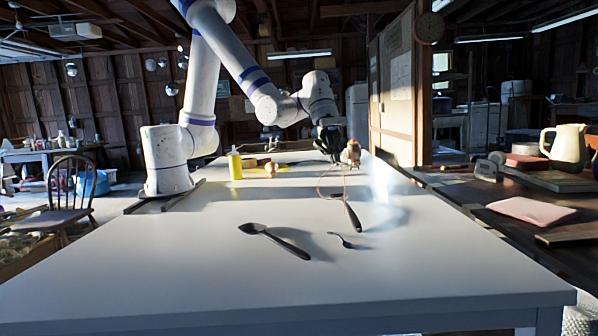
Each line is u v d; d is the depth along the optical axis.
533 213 0.829
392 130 3.397
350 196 1.050
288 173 1.506
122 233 0.858
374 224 0.791
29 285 0.610
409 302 0.483
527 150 1.410
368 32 4.247
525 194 1.023
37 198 4.487
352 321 0.502
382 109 3.656
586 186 0.993
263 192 1.185
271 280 0.564
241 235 0.783
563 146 1.229
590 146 1.383
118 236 0.838
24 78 6.050
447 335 1.326
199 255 0.687
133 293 0.555
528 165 1.217
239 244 0.730
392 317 0.500
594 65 4.483
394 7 4.182
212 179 1.495
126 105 6.147
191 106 1.245
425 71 2.510
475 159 4.369
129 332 0.511
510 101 5.408
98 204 3.904
